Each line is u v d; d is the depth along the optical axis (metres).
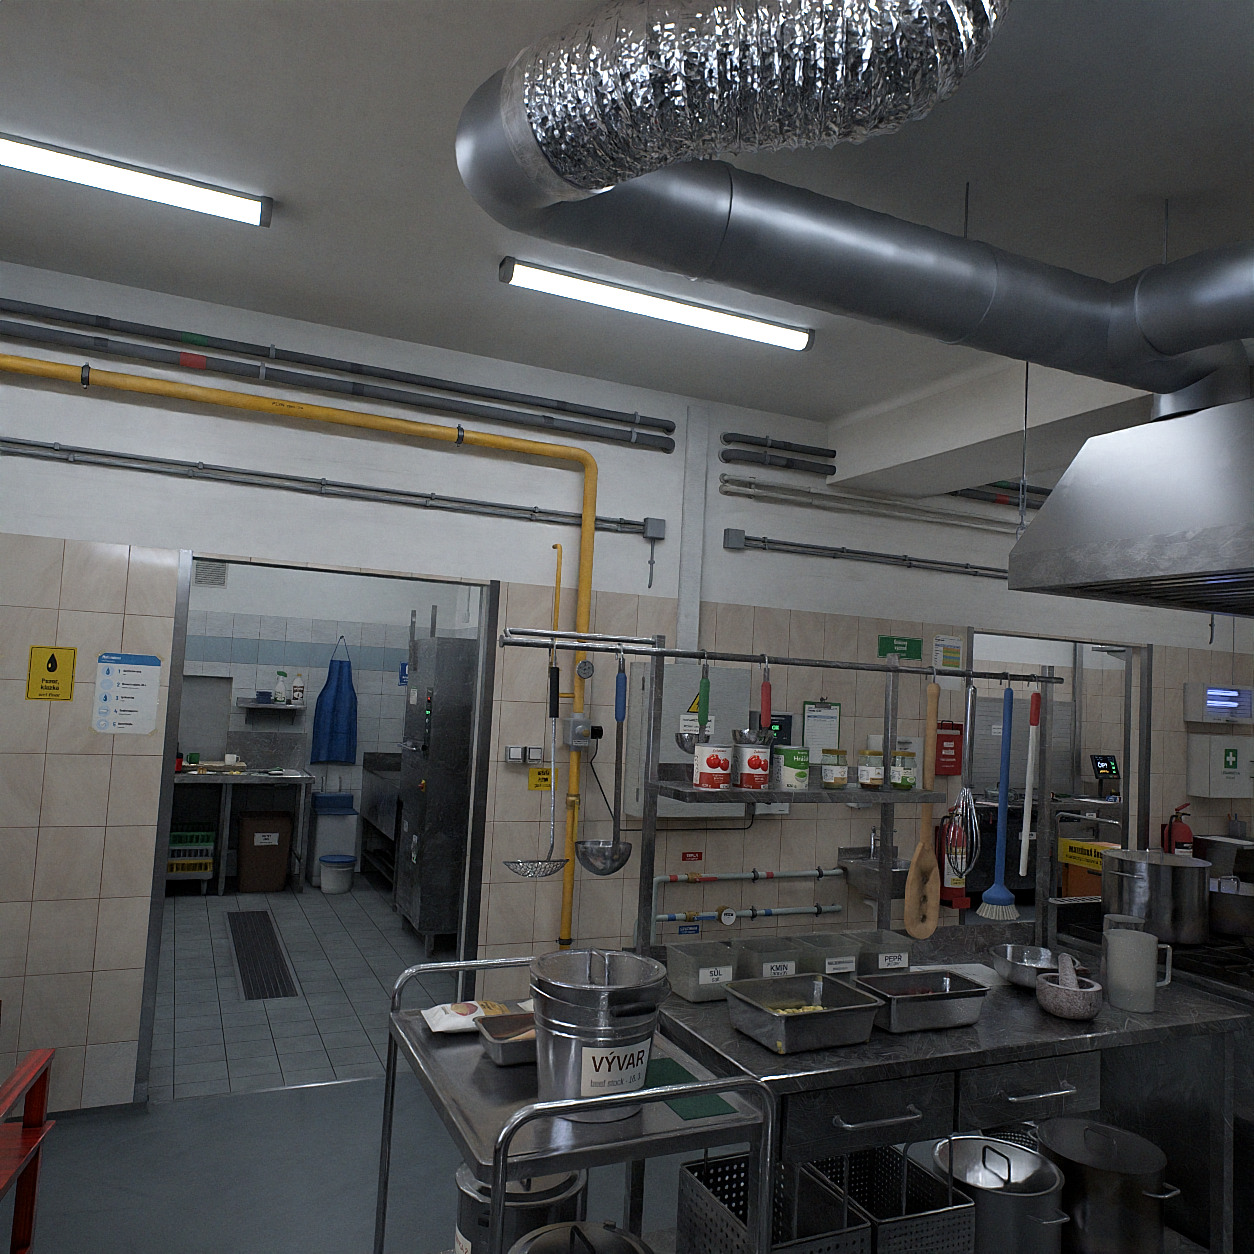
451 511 4.273
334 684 8.240
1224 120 2.379
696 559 4.718
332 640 8.296
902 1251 2.339
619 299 3.498
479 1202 2.204
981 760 9.111
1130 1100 3.164
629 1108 1.921
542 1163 1.729
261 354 3.905
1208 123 2.393
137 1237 2.902
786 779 2.680
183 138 2.701
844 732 5.102
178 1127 3.595
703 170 2.220
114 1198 3.105
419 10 2.132
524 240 3.198
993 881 8.284
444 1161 3.437
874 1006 2.293
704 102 1.643
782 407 4.886
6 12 2.223
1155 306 2.619
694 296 3.576
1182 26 2.065
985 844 8.262
